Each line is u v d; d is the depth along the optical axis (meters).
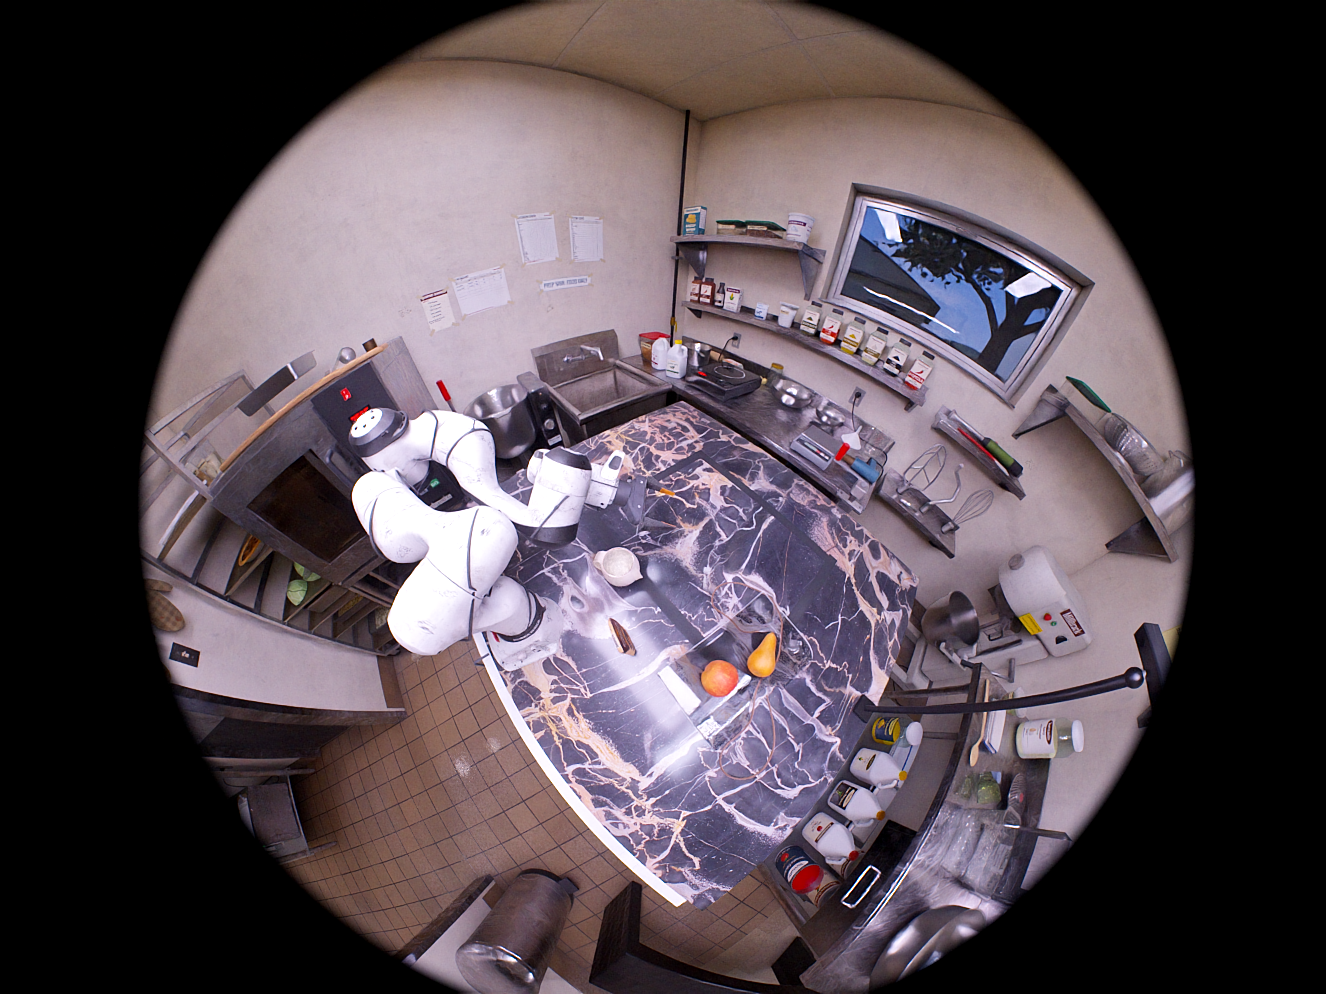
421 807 0.430
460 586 0.248
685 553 0.700
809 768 0.341
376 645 0.806
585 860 0.482
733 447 1.021
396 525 0.234
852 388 1.132
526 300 0.970
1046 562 0.318
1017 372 0.406
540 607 0.459
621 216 0.876
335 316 0.343
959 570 0.960
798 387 1.353
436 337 0.775
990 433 0.600
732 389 1.218
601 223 0.858
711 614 0.592
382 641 0.839
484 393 1.146
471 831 0.446
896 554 1.350
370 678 0.686
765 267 1.052
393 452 0.282
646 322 1.575
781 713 0.434
